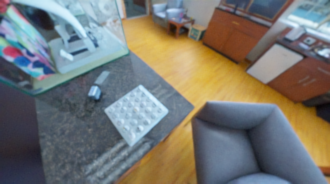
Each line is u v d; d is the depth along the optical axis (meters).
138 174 0.952
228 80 1.858
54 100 0.390
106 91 0.437
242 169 0.641
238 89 1.740
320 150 1.175
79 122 0.347
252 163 0.663
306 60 1.277
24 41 0.346
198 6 2.413
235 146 0.712
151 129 0.356
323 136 1.299
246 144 0.737
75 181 0.250
